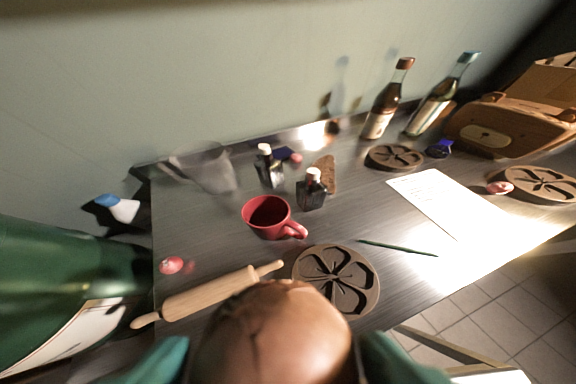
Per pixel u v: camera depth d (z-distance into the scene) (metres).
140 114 0.371
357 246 0.323
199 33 0.301
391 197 0.396
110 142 0.395
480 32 0.518
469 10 0.447
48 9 0.230
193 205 0.413
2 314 0.202
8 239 0.223
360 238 0.333
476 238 0.320
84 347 0.320
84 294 0.276
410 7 0.390
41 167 0.386
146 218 0.519
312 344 0.061
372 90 0.552
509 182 0.380
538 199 0.354
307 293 0.085
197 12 0.280
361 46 0.422
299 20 0.336
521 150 0.406
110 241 0.387
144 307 0.395
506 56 0.654
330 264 0.289
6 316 0.205
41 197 0.445
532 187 0.373
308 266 0.289
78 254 0.289
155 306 0.275
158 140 0.432
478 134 0.449
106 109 0.342
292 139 0.563
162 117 0.392
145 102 0.356
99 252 0.322
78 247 0.298
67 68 0.279
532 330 0.817
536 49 0.619
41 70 0.271
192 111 0.404
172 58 0.315
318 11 0.336
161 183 0.474
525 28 0.571
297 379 0.053
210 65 0.344
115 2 0.244
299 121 0.548
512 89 0.468
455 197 0.383
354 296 0.256
